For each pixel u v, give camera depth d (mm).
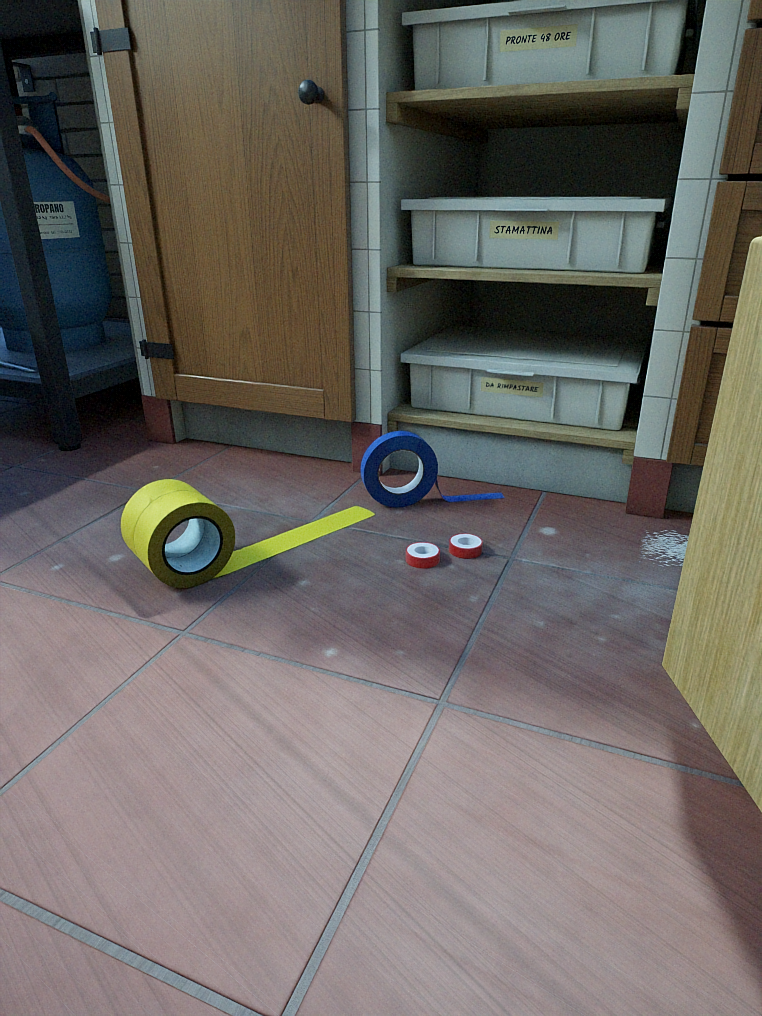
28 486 1229
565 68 966
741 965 463
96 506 1149
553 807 584
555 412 1170
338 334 1163
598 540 1031
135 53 1109
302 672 749
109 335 1806
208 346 1284
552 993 448
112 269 2047
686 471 1093
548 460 1174
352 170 1065
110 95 1148
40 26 1632
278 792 599
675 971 460
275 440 1379
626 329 1550
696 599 678
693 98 865
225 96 1080
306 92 986
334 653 780
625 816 575
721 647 634
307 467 1310
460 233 1110
